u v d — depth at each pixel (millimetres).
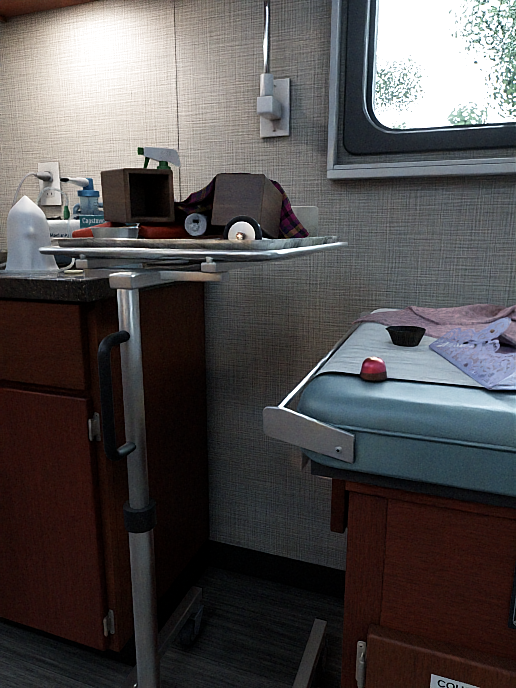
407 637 558
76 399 924
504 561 513
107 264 681
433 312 923
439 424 470
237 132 1186
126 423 619
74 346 900
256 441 1337
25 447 993
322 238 817
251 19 1124
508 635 527
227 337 1304
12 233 1002
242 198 721
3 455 1019
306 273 1198
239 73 1157
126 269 645
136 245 637
